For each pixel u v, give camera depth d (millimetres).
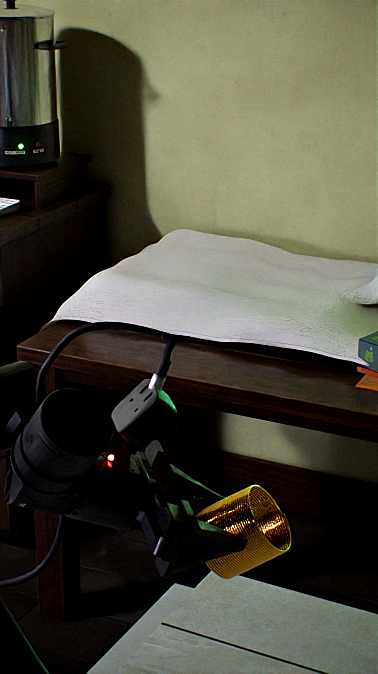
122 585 3092
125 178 3340
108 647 2848
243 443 3451
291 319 2657
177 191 3282
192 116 3191
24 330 3095
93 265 3365
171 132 3233
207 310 2737
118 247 3422
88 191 3273
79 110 3334
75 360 2652
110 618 2959
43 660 2802
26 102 3051
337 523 3383
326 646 1461
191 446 3464
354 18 2920
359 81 2964
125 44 3208
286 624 1503
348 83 2978
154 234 3357
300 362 2622
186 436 3420
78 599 2981
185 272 2888
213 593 1566
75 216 3235
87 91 3304
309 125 3057
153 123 3247
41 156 3114
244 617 1517
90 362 2636
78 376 2700
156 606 1544
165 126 3235
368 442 3275
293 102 3056
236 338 2674
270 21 3014
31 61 3023
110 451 1037
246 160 3164
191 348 2694
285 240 3189
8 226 2959
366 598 3038
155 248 3054
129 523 1039
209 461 3504
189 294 2758
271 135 3111
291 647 1459
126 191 3352
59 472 973
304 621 1509
